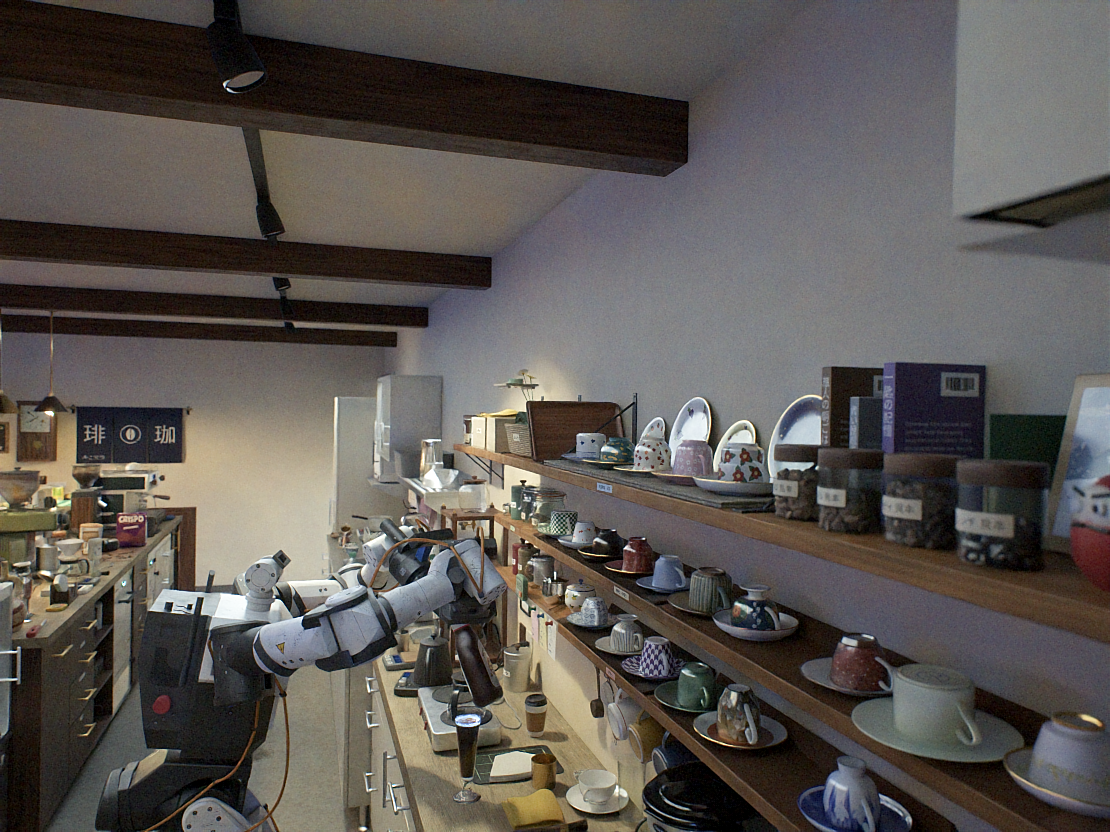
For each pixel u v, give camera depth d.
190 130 1.872
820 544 0.814
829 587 1.189
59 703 3.325
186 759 1.662
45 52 1.286
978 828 0.925
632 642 1.669
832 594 1.182
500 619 3.155
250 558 7.526
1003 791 0.728
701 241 1.586
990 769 0.769
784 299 1.309
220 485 7.435
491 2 1.258
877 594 1.089
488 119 1.513
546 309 2.603
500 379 3.204
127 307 4.573
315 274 3.155
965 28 0.380
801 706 0.998
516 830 1.738
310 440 7.678
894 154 1.069
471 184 2.283
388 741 2.635
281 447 7.597
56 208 2.655
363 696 3.275
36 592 3.750
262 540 7.557
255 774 3.800
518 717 2.354
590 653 1.727
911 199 1.037
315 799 3.568
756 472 1.103
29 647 3.030
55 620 3.276
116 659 4.378
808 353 1.245
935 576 0.666
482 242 3.082
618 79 1.543
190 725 1.605
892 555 0.715
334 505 5.919
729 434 1.453
